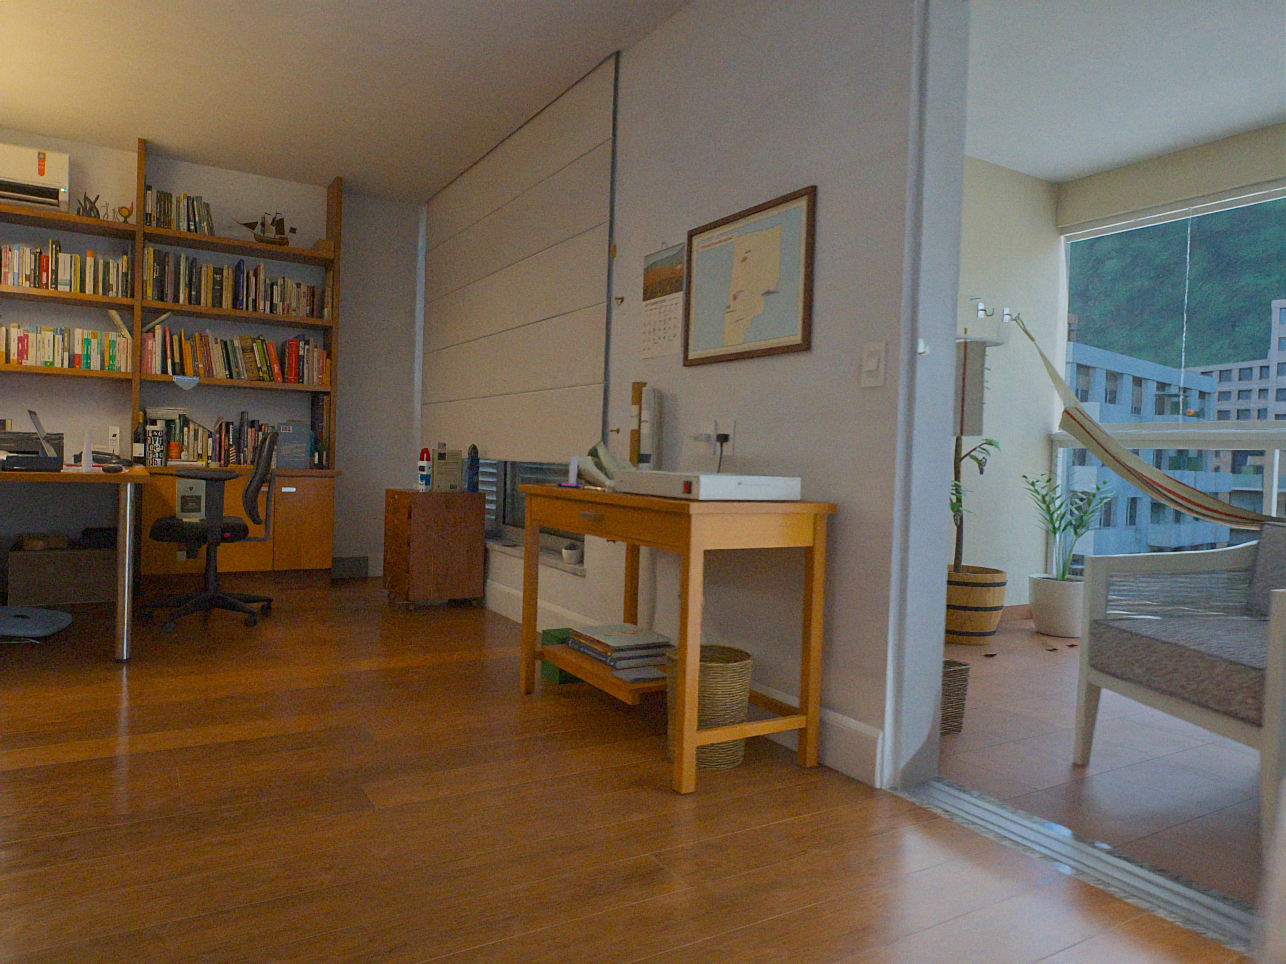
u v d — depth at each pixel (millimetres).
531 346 4299
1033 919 1659
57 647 3547
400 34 3497
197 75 3954
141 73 3953
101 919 1548
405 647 3762
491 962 1458
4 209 4499
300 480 5157
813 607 2421
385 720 2740
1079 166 4736
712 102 3043
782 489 2379
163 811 2009
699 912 1642
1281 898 590
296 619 4289
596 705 2985
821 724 2489
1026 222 4901
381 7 3288
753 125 2840
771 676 2707
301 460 5230
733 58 2942
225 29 3506
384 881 1719
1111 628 2411
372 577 5777
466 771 2326
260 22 3438
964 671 2803
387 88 4025
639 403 3266
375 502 5830
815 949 1531
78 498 4957
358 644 3789
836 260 2494
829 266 2519
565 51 3595
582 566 3867
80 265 4746
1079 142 4392
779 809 2143
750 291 2817
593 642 2960
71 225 4741
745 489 2313
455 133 4564
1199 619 2407
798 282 2616
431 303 5732
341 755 2415
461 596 4716
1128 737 2829
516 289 4480
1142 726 2958
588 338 3769
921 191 2281
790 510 2338
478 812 2064
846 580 2435
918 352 2278
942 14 2289
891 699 2309
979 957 1523
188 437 5055
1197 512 3886
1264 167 4120
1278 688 1882
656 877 1774
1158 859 1937
